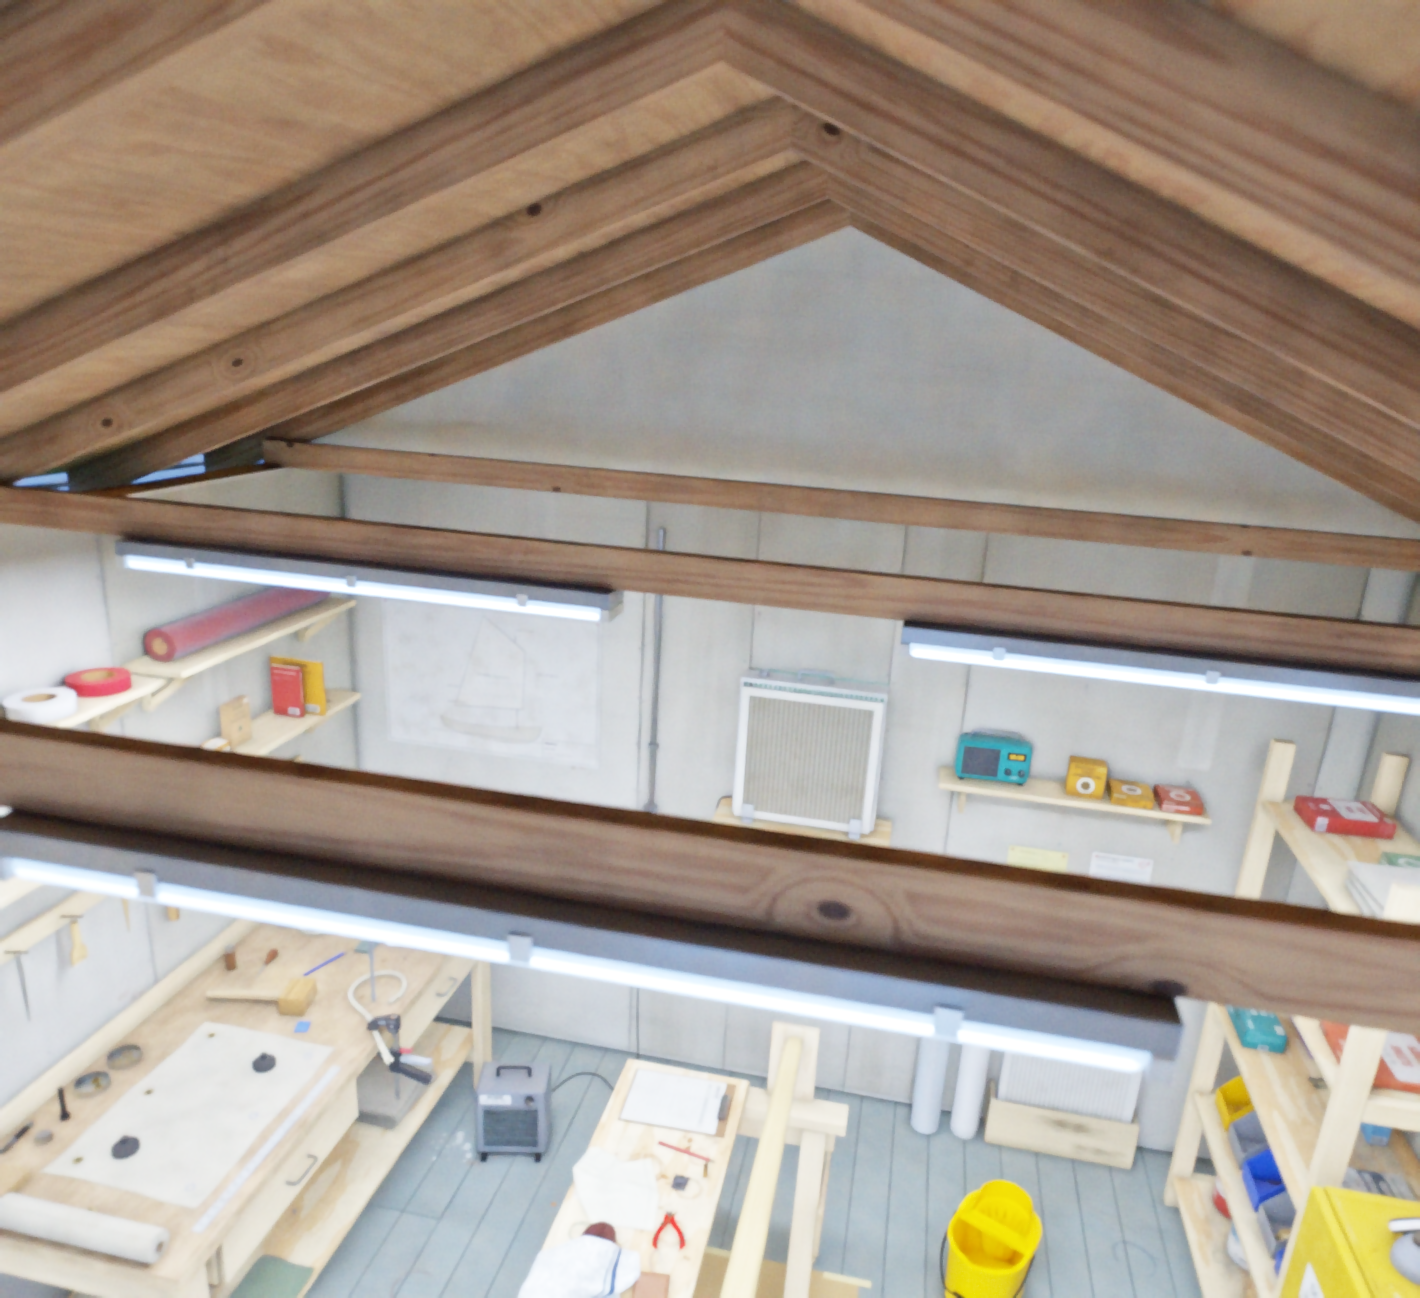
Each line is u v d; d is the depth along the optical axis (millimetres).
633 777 4086
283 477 3596
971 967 927
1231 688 1972
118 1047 3037
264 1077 2983
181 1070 2988
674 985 958
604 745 4070
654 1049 4451
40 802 1082
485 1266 3422
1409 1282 2237
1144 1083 4043
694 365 3574
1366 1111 2556
